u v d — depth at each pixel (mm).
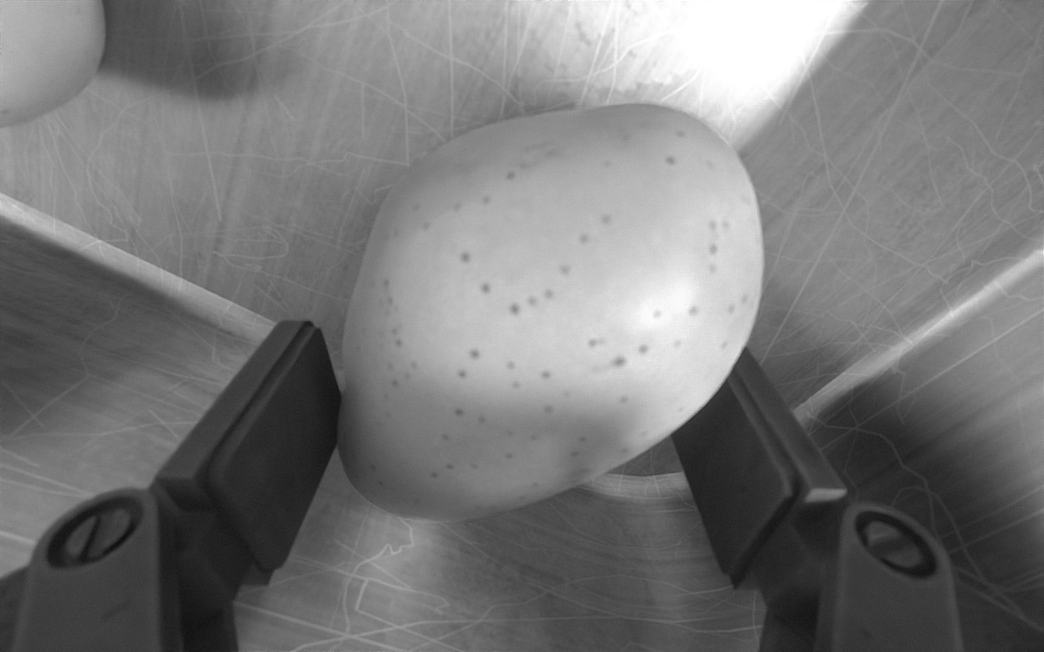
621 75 91
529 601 118
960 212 103
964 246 107
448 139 99
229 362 119
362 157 102
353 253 115
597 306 53
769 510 66
